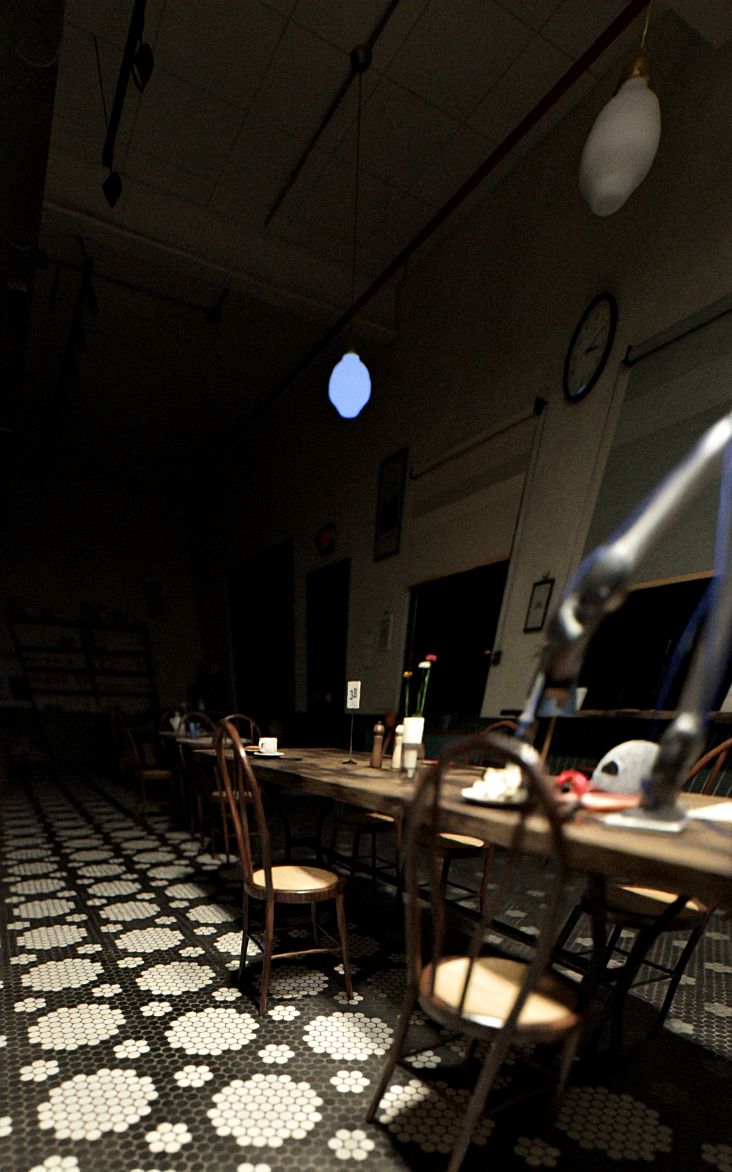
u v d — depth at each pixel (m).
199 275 3.533
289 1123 1.408
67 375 5.086
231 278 3.552
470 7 2.379
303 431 5.338
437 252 3.612
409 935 1.046
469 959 0.892
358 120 2.673
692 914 1.499
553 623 0.844
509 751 0.662
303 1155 1.308
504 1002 1.026
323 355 4.730
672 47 2.402
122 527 8.029
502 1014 0.981
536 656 3.894
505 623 4.031
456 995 1.045
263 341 4.564
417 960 1.079
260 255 3.569
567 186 2.887
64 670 8.539
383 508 4.721
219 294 4.056
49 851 3.986
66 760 9.247
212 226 3.409
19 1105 1.454
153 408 5.620
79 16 2.436
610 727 3.578
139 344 4.632
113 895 3.083
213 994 2.037
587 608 0.808
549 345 3.198
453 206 2.872
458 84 2.672
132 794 6.652
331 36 2.491
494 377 3.539
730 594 0.719
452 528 4.152
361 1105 1.478
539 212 3.035
